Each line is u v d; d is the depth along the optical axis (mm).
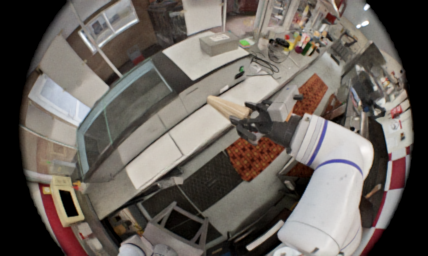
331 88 1785
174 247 491
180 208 1037
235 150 1356
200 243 574
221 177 1258
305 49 828
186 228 1036
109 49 1692
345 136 104
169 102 412
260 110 282
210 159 1326
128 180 525
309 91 1681
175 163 570
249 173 1269
